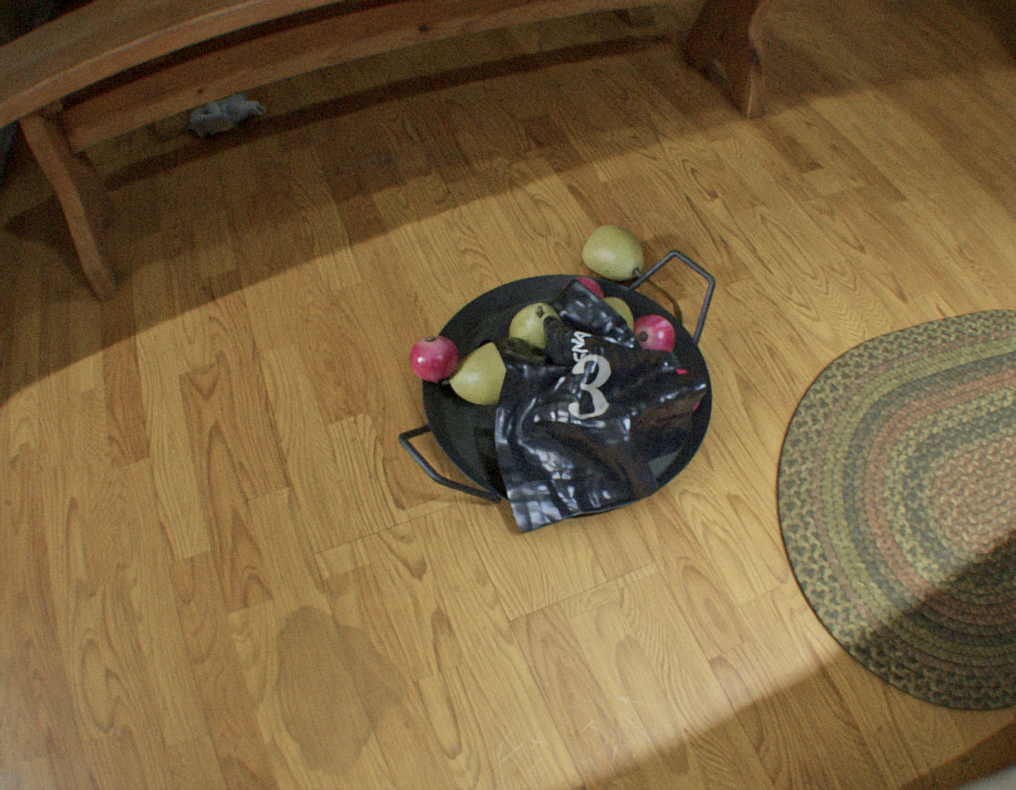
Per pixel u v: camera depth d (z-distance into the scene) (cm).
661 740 79.4
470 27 119.6
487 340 104.1
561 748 79.0
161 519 94.0
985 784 6.7
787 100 153.3
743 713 81.0
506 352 100.5
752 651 85.5
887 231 129.3
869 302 118.5
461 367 101.8
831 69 163.9
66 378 107.2
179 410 104.2
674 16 174.6
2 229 129.5
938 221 132.2
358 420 103.8
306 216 127.9
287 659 84.1
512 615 88.3
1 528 91.2
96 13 93.3
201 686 81.3
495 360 100.1
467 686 83.1
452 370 101.2
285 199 130.6
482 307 113.3
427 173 134.5
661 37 167.2
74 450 99.6
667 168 136.6
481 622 87.7
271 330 112.9
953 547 91.8
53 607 85.2
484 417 104.2
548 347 102.7
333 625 86.9
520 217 127.8
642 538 94.3
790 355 111.6
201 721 78.7
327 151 138.8
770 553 93.0
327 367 109.0
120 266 121.5
